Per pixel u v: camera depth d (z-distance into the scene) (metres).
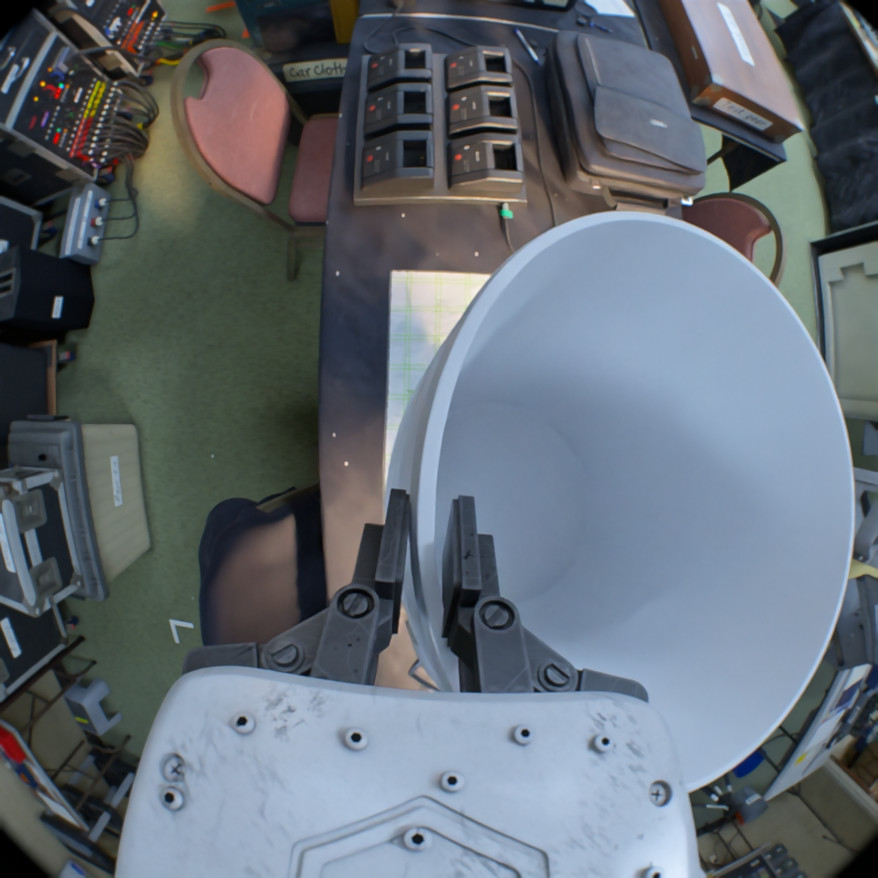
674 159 0.561
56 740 1.212
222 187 0.670
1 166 0.681
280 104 0.756
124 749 1.619
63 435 0.945
